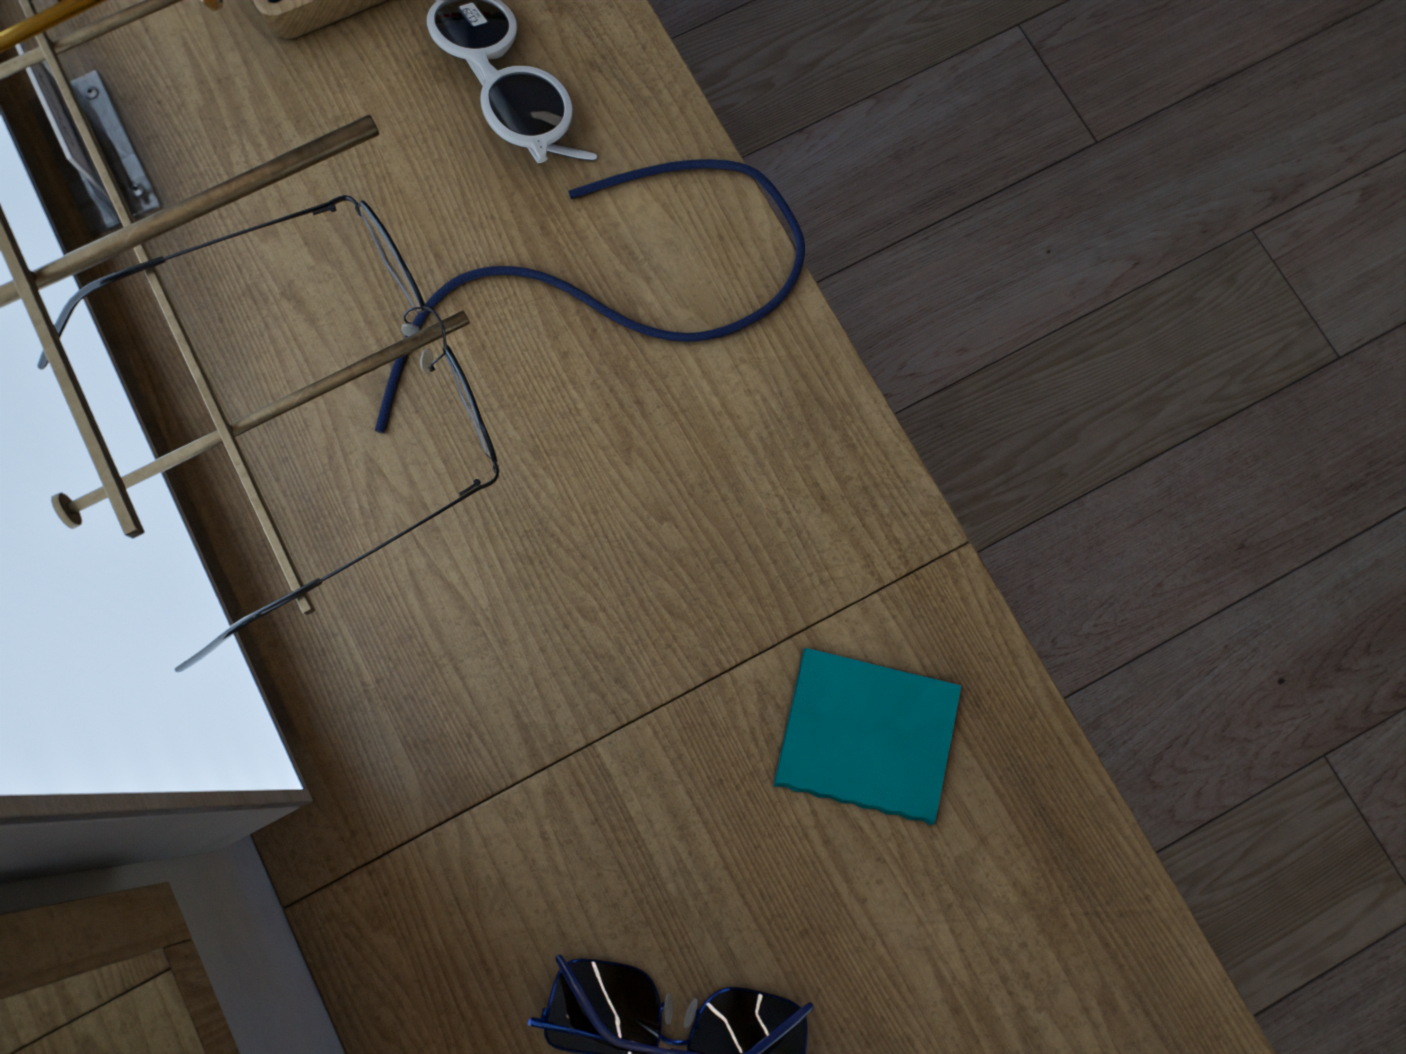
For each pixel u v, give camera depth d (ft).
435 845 1.928
